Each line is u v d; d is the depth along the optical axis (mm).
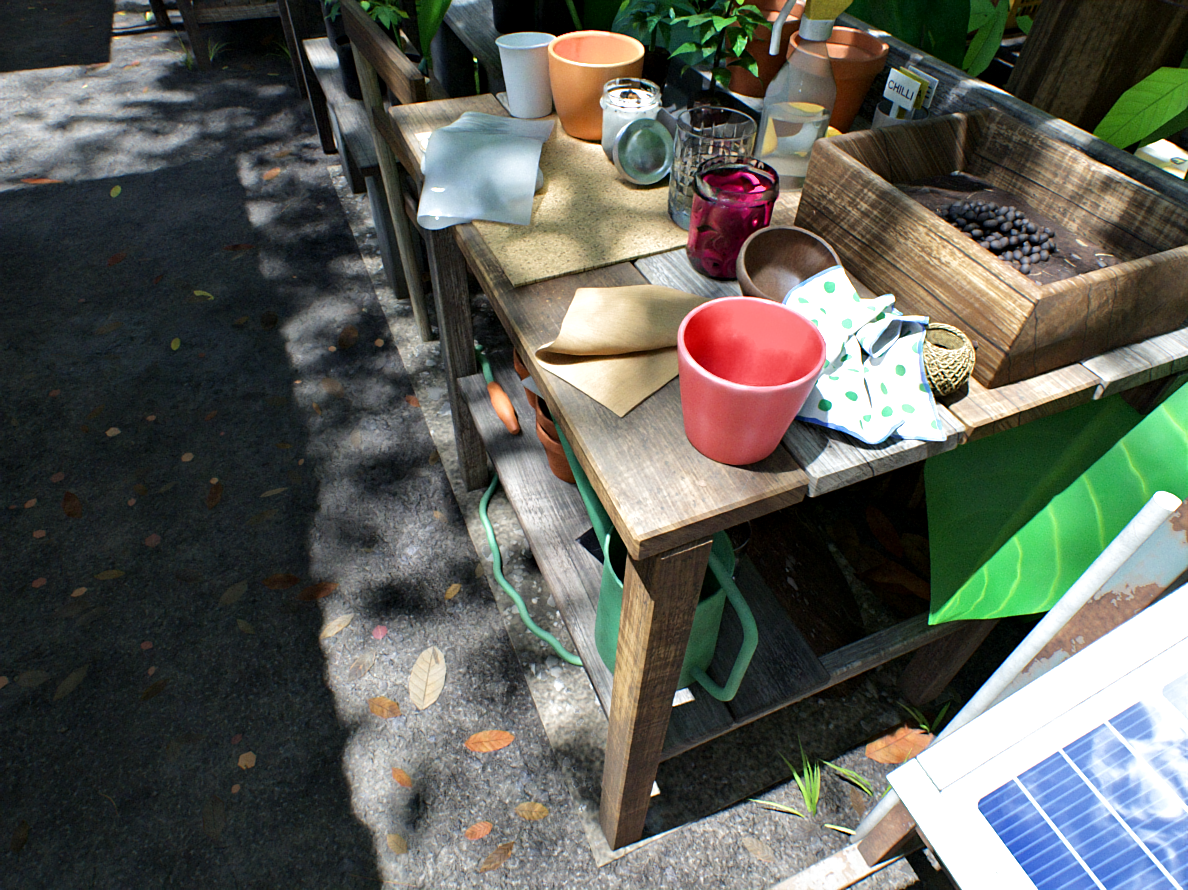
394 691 1250
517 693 1253
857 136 778
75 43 3255
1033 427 823
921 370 614
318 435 1660
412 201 1575
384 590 1386
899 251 702
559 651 1289
